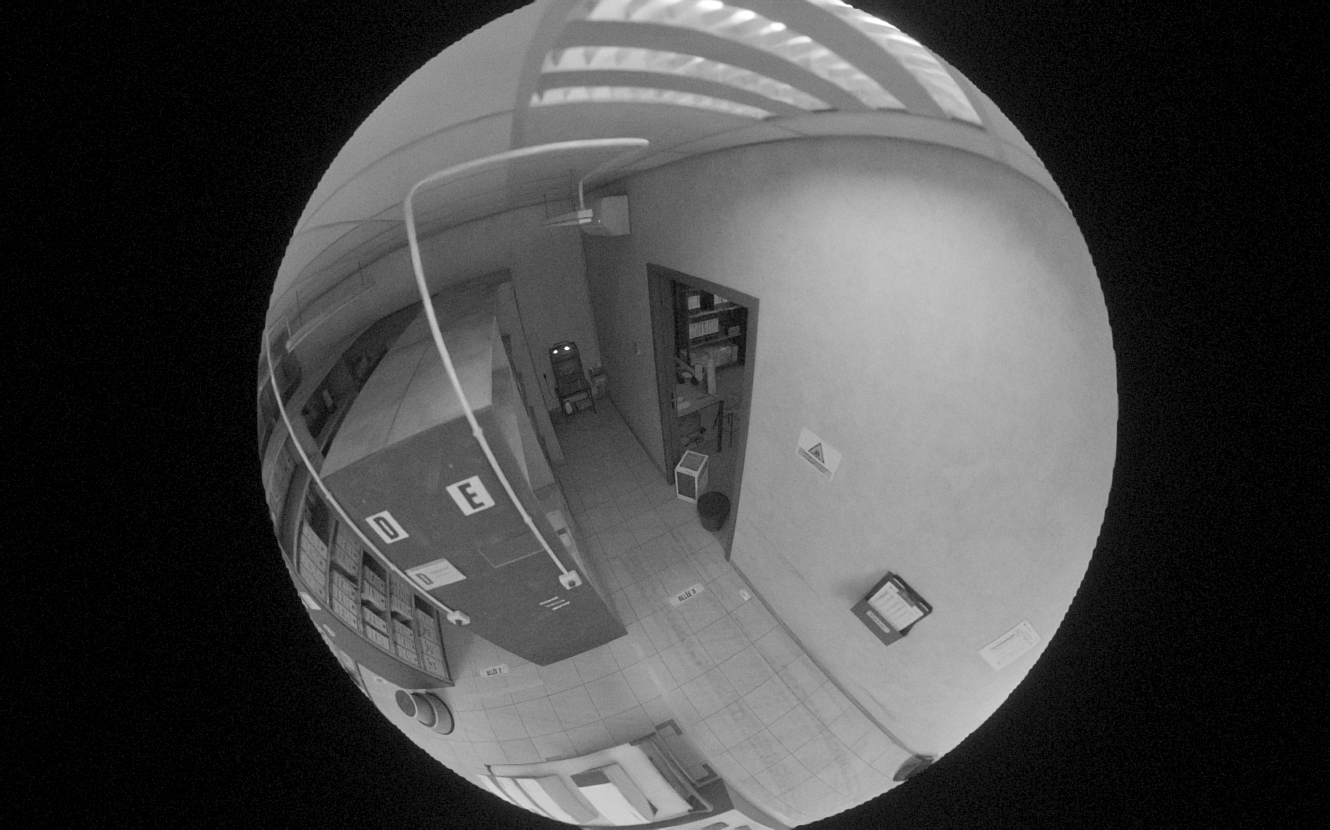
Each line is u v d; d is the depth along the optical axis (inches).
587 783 17.90
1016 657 12.00
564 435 148.30
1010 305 15.92
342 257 29.86
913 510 31.89
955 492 25.93
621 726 51.12
